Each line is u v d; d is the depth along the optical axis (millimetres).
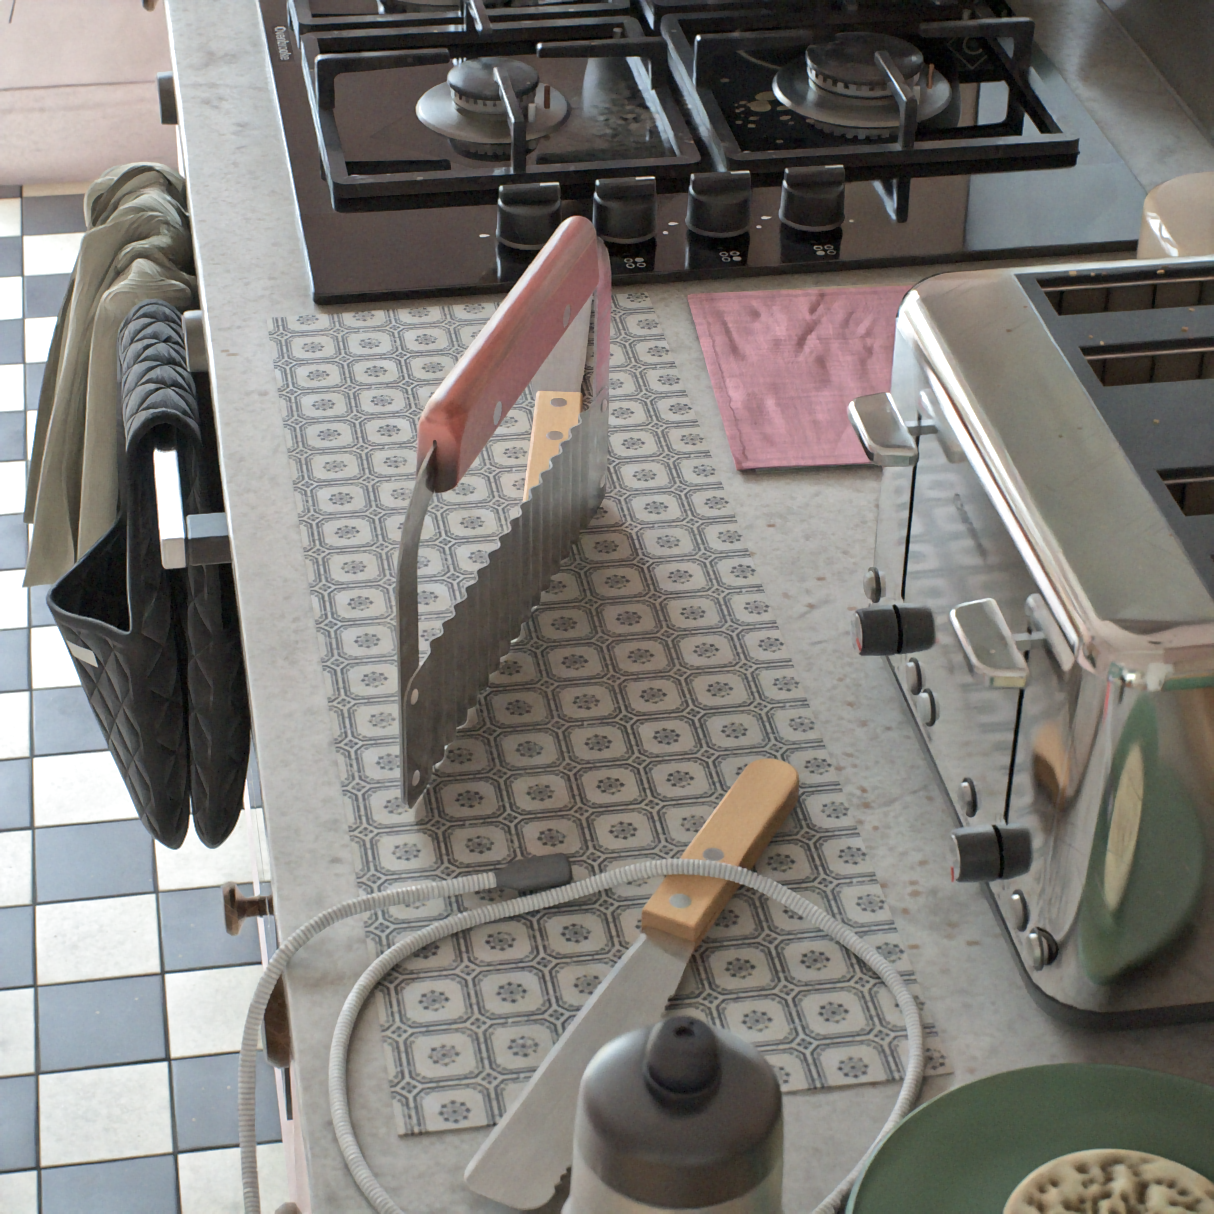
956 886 1191
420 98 1803
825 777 1248
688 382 1531
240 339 1560
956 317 1201
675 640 1331
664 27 1882
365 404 1503
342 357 1544
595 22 1883
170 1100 2337
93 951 2483
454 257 1627
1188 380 1199
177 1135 2303
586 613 1348
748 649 1326
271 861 1198
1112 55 1899
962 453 1144
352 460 1457
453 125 1764
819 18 1908
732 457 1469
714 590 1366
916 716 1248
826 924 1156
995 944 1161
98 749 2720
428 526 1407
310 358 1542
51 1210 2233
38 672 2820
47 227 3604
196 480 1843
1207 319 1201
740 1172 818
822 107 1796
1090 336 1185
